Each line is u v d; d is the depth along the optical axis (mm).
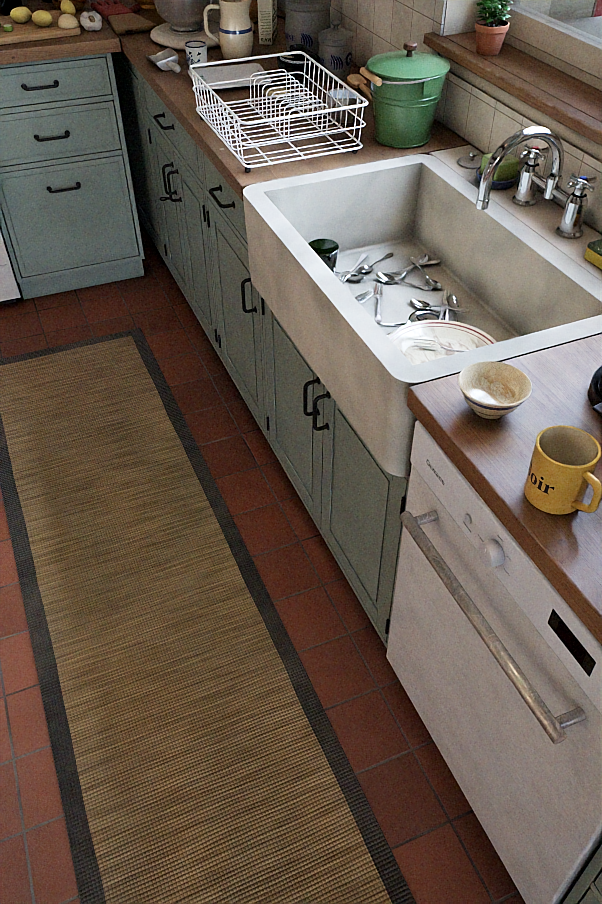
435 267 1895
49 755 1740
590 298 1450
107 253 3060
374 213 1911
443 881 1555
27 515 2253
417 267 1895
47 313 3028
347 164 1863
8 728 1786
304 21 2295
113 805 1655
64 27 2569
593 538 1013
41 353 2829
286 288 1656
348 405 1504
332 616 2005
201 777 1697
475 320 1728
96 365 2778
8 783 1696
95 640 1948
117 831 1618
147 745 1750
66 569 2110
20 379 2717
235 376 2509
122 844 1599
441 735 1596
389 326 1711
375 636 1962
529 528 1025
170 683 1861
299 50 2200
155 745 1750
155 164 2770
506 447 1140
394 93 1828
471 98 1902
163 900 1525
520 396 1177
